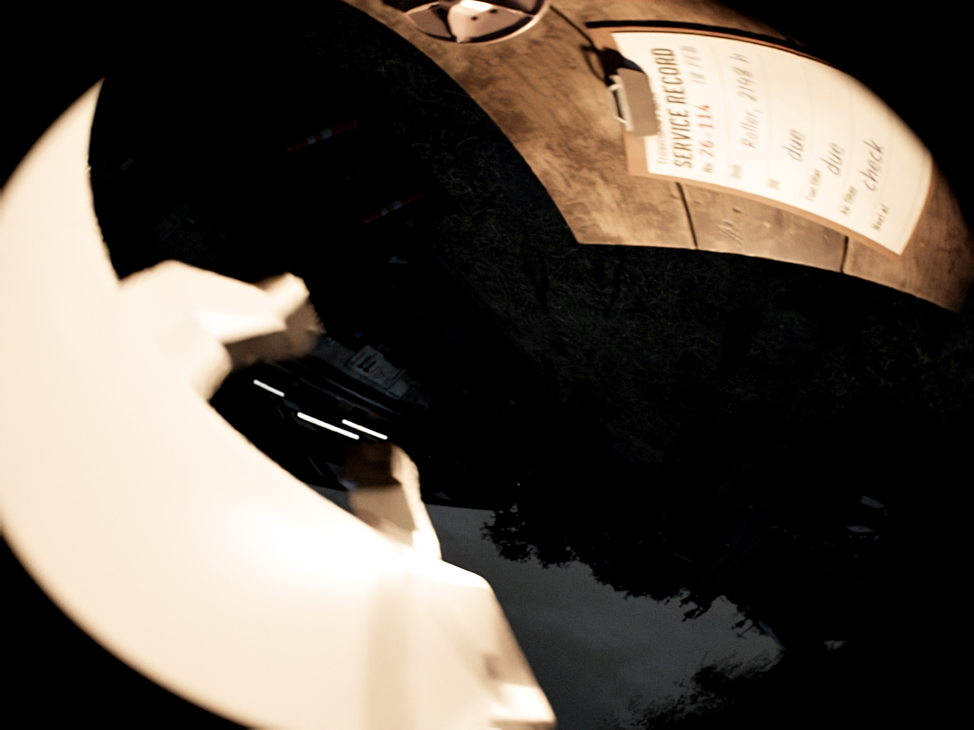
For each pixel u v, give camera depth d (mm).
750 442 2195
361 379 6253
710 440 2809
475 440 7739
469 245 2175
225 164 1537
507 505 5587
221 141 1356
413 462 3958
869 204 86
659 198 283
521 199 1382
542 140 285
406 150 1354
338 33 392
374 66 679
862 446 991
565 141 270
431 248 2576
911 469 554
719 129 142
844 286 605
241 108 1237
